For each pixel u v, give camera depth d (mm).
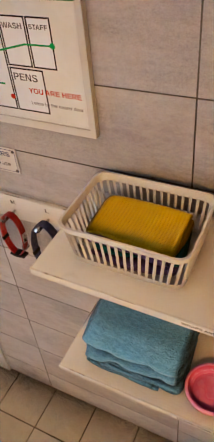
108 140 915
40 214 1166
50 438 1836
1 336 1889
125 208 860
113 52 779
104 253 844
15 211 1204
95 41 782
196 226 901
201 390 1008
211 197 814
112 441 1804
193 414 977
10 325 1769
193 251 715
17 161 1087
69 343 1627
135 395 1022
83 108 874
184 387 1026
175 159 868
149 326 1019
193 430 1623
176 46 721
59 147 993
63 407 1930
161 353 966
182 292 778
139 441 1794
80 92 852
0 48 872
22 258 1385
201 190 888
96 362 1088
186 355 982
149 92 798
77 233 778
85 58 796
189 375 1016
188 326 738
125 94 824
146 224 822
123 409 1796
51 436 1841
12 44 853
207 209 913
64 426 1868
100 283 811
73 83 846
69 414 1904
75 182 1044
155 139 859
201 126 795
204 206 834
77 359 1106
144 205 857
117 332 1012
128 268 817
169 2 681
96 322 1041
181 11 681
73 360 1105
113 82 819
